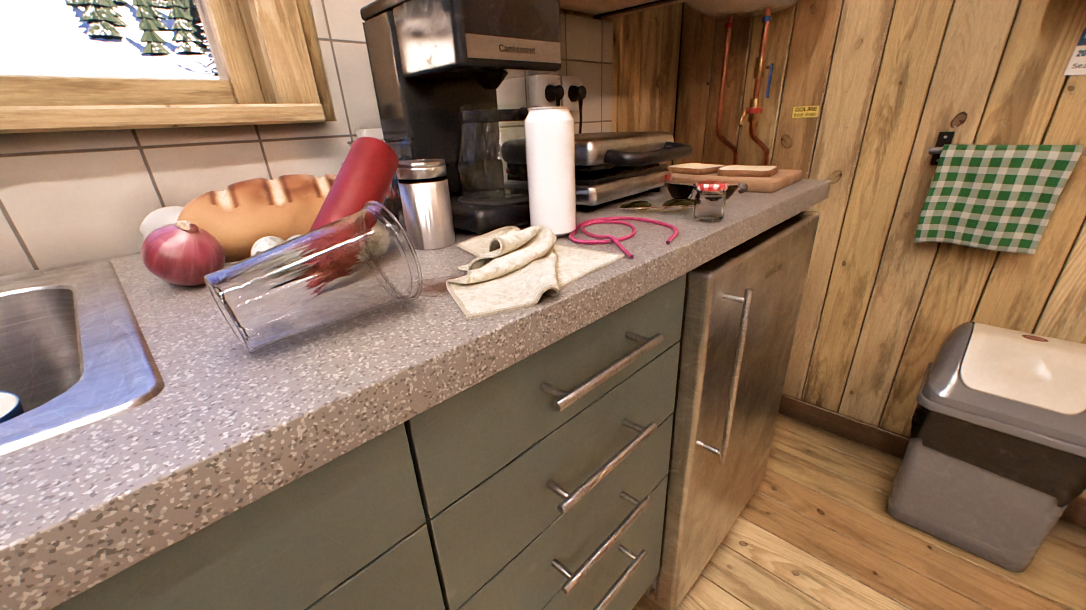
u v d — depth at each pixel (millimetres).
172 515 222
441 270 499
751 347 875
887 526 1206
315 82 751
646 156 716
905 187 1207
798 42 1267
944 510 1130
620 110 1354
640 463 726
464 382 342
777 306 934
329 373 299
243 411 262
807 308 1486
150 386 286
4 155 529
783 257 873
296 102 732
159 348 346
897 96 1158
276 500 299
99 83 624
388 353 322
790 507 1277
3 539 185
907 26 1103
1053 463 946
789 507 1278
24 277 537
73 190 576
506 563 519
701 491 883
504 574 522
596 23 1172
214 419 256
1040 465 962
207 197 555
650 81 1424
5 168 532
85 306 434
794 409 1626
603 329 539
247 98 749
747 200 808
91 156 580
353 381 288
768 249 793
